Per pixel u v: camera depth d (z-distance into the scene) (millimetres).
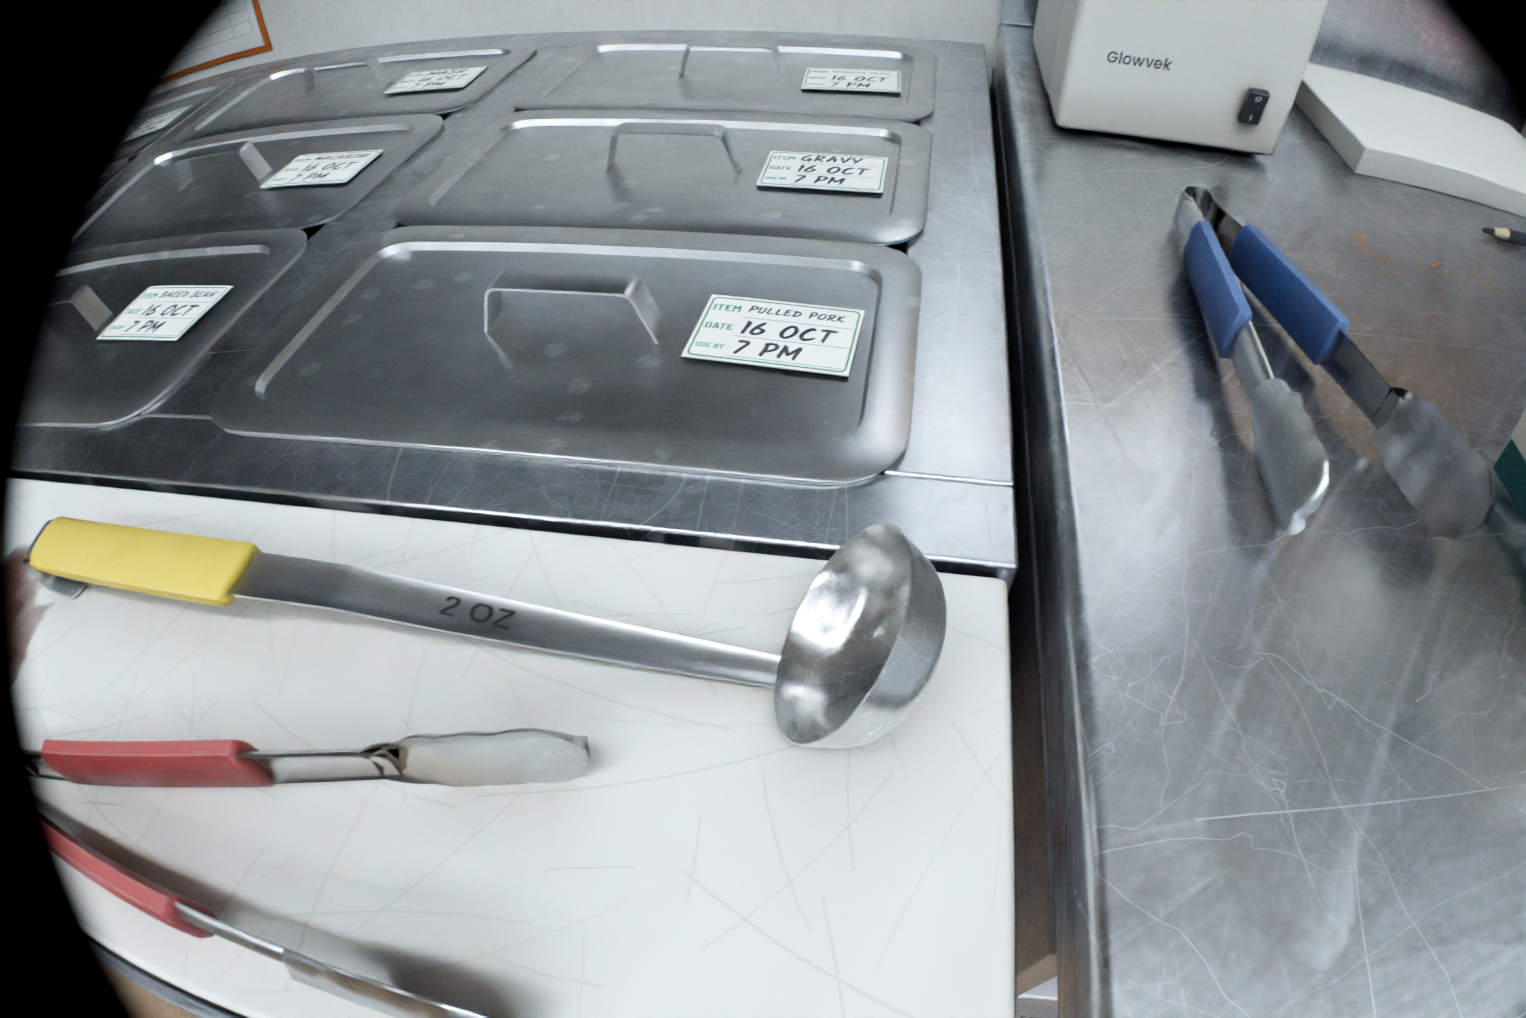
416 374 316
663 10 644
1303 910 164
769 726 215
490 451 282
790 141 467
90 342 345
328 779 194
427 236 386
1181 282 331
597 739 212
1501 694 199
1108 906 167
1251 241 316
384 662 226
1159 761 188
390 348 328
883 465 277
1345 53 553
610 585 246
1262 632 213
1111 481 250
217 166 484
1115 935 162
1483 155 438
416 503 268
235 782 188
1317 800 181
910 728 216
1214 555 231
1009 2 575
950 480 279
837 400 306
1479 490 220
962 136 476
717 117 484
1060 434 266
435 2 644
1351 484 252
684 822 198
